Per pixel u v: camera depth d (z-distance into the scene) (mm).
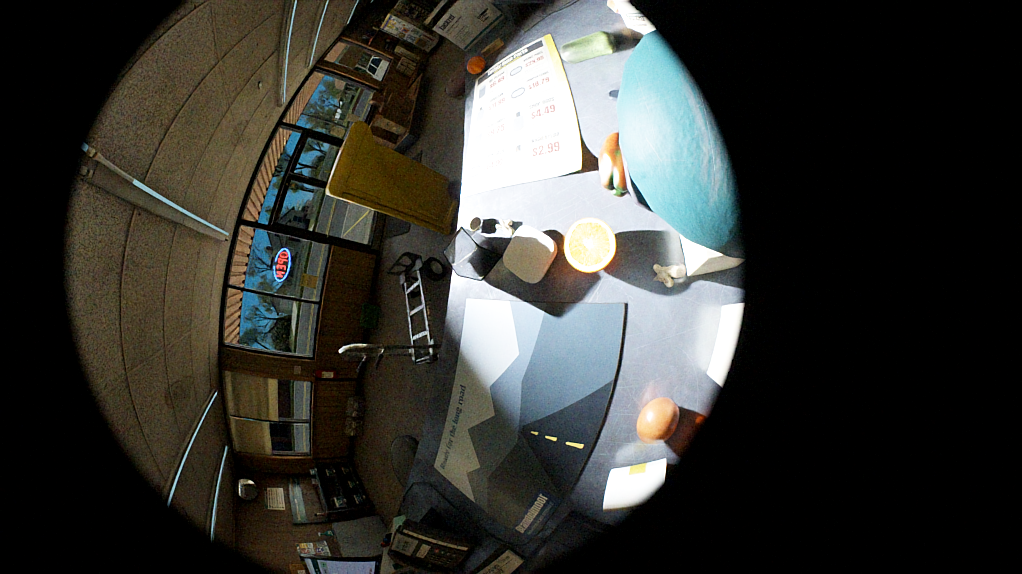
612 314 190
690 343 75
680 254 109
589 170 245
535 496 157
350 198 1640
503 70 433
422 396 1926
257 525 920
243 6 451
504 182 413
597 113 215
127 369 417
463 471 303
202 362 1694
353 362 3448
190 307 1473
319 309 3278
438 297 2105
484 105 506
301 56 2192
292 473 2514
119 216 416
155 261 846
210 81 764
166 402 765
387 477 1988
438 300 2094
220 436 1752
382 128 3605
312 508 1781
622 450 97
